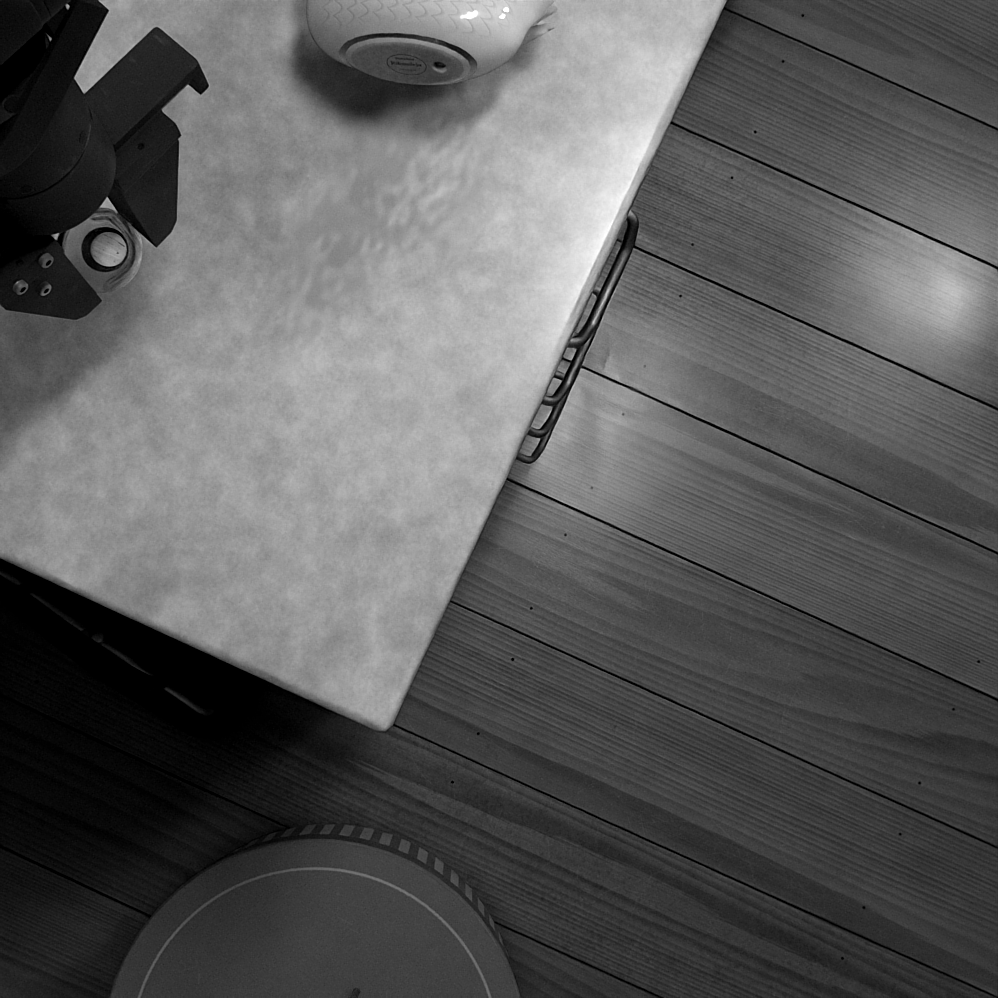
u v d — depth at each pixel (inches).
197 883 61.35
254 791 68.45
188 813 68.35
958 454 69.94
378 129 33.90
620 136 33.97
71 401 33.39
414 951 61.20
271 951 61.15
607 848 68.35
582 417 69.95
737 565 69.44
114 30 34.09
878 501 69.74
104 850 68.19
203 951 61.13
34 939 67.83
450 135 33.94
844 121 71.20
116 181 26.45
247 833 68.30
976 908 68.25
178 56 26.32
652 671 69.02
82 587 33.07
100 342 33.50
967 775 68.74
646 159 33.98
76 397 33.39
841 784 68.67
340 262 33.65
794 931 68.11
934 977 67.98
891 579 69.44
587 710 68.86
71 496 33.21
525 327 33.60
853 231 70.77
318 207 33.78
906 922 68.18
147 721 68.67
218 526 33.18
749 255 70.64
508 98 34.02
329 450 33.34
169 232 29.57
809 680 69.04
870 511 69.69
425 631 33.05
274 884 61.37
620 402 70.02
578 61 34.10
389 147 33.91
